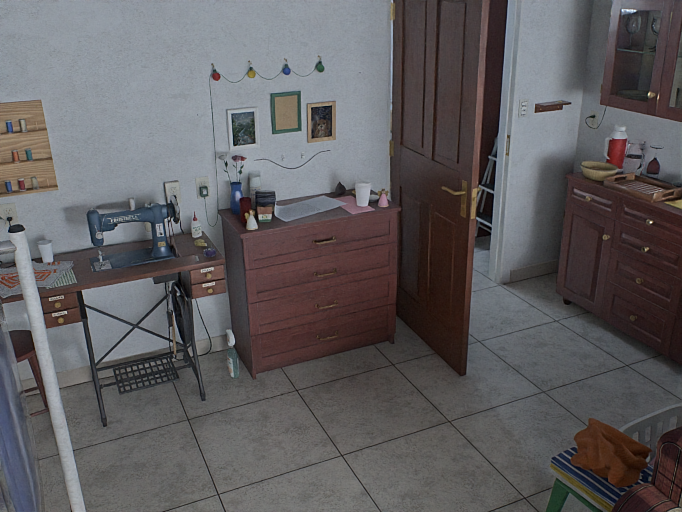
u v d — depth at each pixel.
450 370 3.688
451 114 3.271
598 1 4.137
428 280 3.792
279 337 3.592
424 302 3.870
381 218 3.595
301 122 3.638
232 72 3.410
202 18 3.260
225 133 3.505
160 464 3.029
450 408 3.371
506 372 3.659
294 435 3.199
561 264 4.279
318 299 3.620
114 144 3.296
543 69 4.197
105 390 3.575
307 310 3.615
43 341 1.361
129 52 3.179
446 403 3.410
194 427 3.270
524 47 4.082
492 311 4.308
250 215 3.324
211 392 3.539
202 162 3.509
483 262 5.022
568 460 2.482
